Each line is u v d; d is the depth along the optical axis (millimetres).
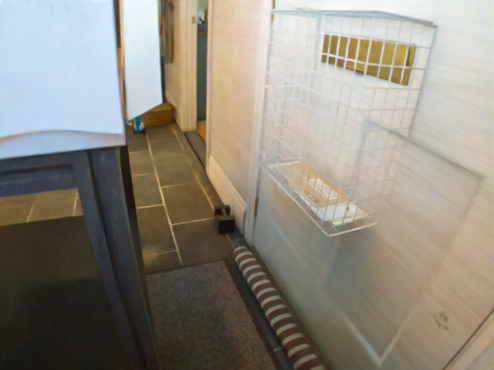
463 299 459
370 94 627
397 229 616
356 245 753
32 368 630
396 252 623
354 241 760
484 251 421
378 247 677
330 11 490
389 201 631
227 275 1267
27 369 626
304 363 866
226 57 1471
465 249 452
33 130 237
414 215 568
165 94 3677
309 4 776
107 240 342
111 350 699
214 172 1880
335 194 729
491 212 406
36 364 639
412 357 573
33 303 795
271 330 1038
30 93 222
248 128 1321
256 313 1105
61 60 212
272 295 1115
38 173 278
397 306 627
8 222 1471
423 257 553
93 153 290
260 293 1132
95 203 305
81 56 209
